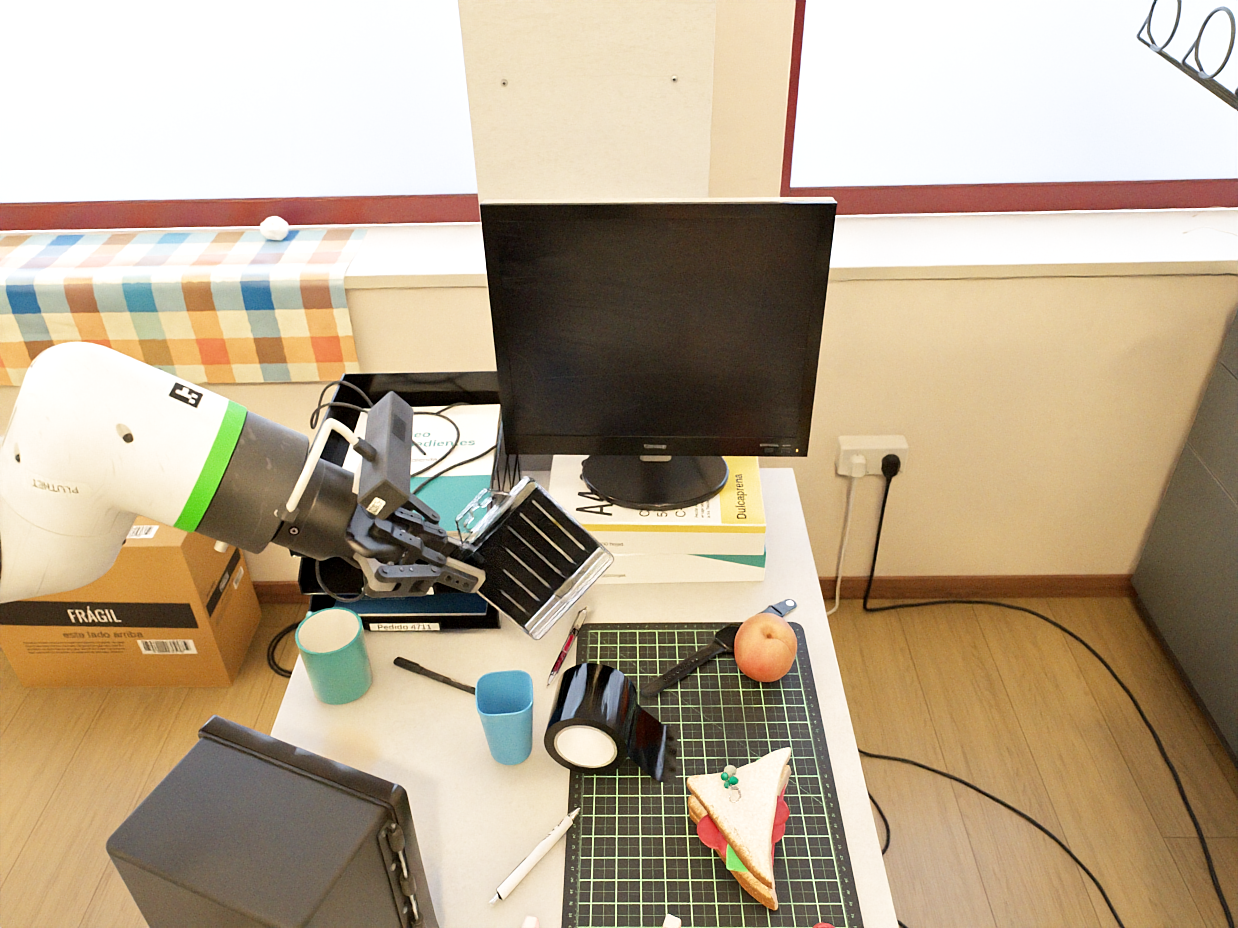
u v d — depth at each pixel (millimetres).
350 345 2051
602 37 1232
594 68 1254
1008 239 2030
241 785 815
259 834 777
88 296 2003
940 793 2019
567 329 1223
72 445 668
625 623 1307
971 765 2072
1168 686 2227
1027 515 2326
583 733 1141
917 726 2157
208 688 2305
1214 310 2003
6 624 2197
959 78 1998
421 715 1195
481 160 1327
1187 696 2203
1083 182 2111
